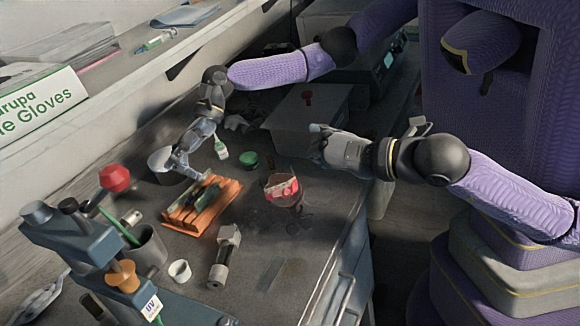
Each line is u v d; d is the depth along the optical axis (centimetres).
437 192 192.6
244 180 91.6
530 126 57.2
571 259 91.1
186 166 77.3
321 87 101.4
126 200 94.3
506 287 89.5
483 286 98.5
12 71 59.6
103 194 43.1
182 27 87.3
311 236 73.5
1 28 73.9
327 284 68.7
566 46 46.9
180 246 78.2
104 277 51.8
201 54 119.5
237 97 128.7
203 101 77.6
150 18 100.9
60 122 56.7
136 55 77.6
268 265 70.0
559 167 55.9
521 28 67.8
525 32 67.7
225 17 85.9
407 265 162.5
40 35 78.8
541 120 54.2
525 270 90.2
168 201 90.8
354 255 85.7
